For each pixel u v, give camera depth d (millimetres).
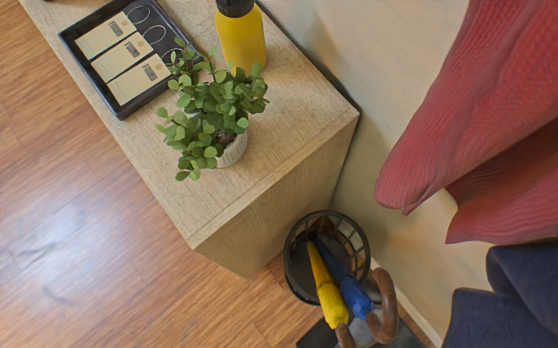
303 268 1561
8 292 1526
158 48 824
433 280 1096
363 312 902
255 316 1506
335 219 1584
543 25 227
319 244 1448
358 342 1399
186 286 1541
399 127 727
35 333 1477
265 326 1494
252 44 708
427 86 584
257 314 1508
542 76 237
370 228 1295
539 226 393
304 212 1220
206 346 1468
